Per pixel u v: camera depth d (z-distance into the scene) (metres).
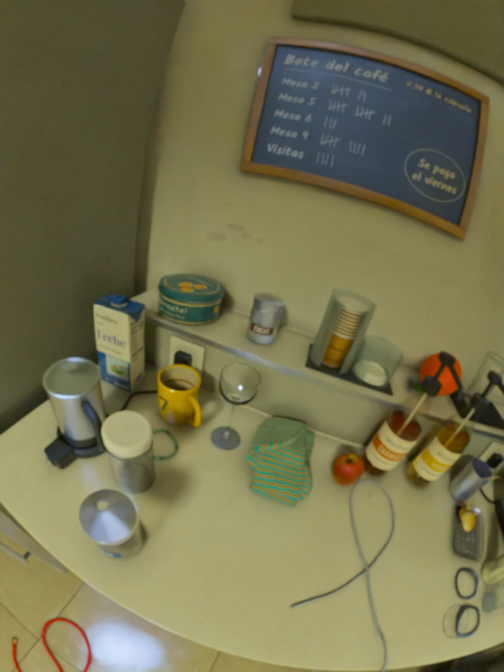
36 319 0.408
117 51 0.293
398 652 0.119
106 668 0.282
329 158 0.462
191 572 0.248
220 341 0.533
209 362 0.559
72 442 0.350
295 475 0.395
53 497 0.282
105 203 0.481
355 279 0.552
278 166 0.504
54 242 0.397
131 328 0.470
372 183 0.453
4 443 0.321
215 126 0.516
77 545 0.233
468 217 0.390
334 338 0.486
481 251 0.417
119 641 0.414
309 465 0.453
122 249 0.589
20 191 0.289
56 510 0.266
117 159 0.456
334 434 0.522
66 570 0.576
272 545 0.303
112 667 0.295
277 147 0.487
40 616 0.370
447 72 0.279
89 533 0.190
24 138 0.249
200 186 0.588
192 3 0.359
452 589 0.192
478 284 0.444
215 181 0.572
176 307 0.543
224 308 0.684
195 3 0.358
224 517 0.336
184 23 0.399
